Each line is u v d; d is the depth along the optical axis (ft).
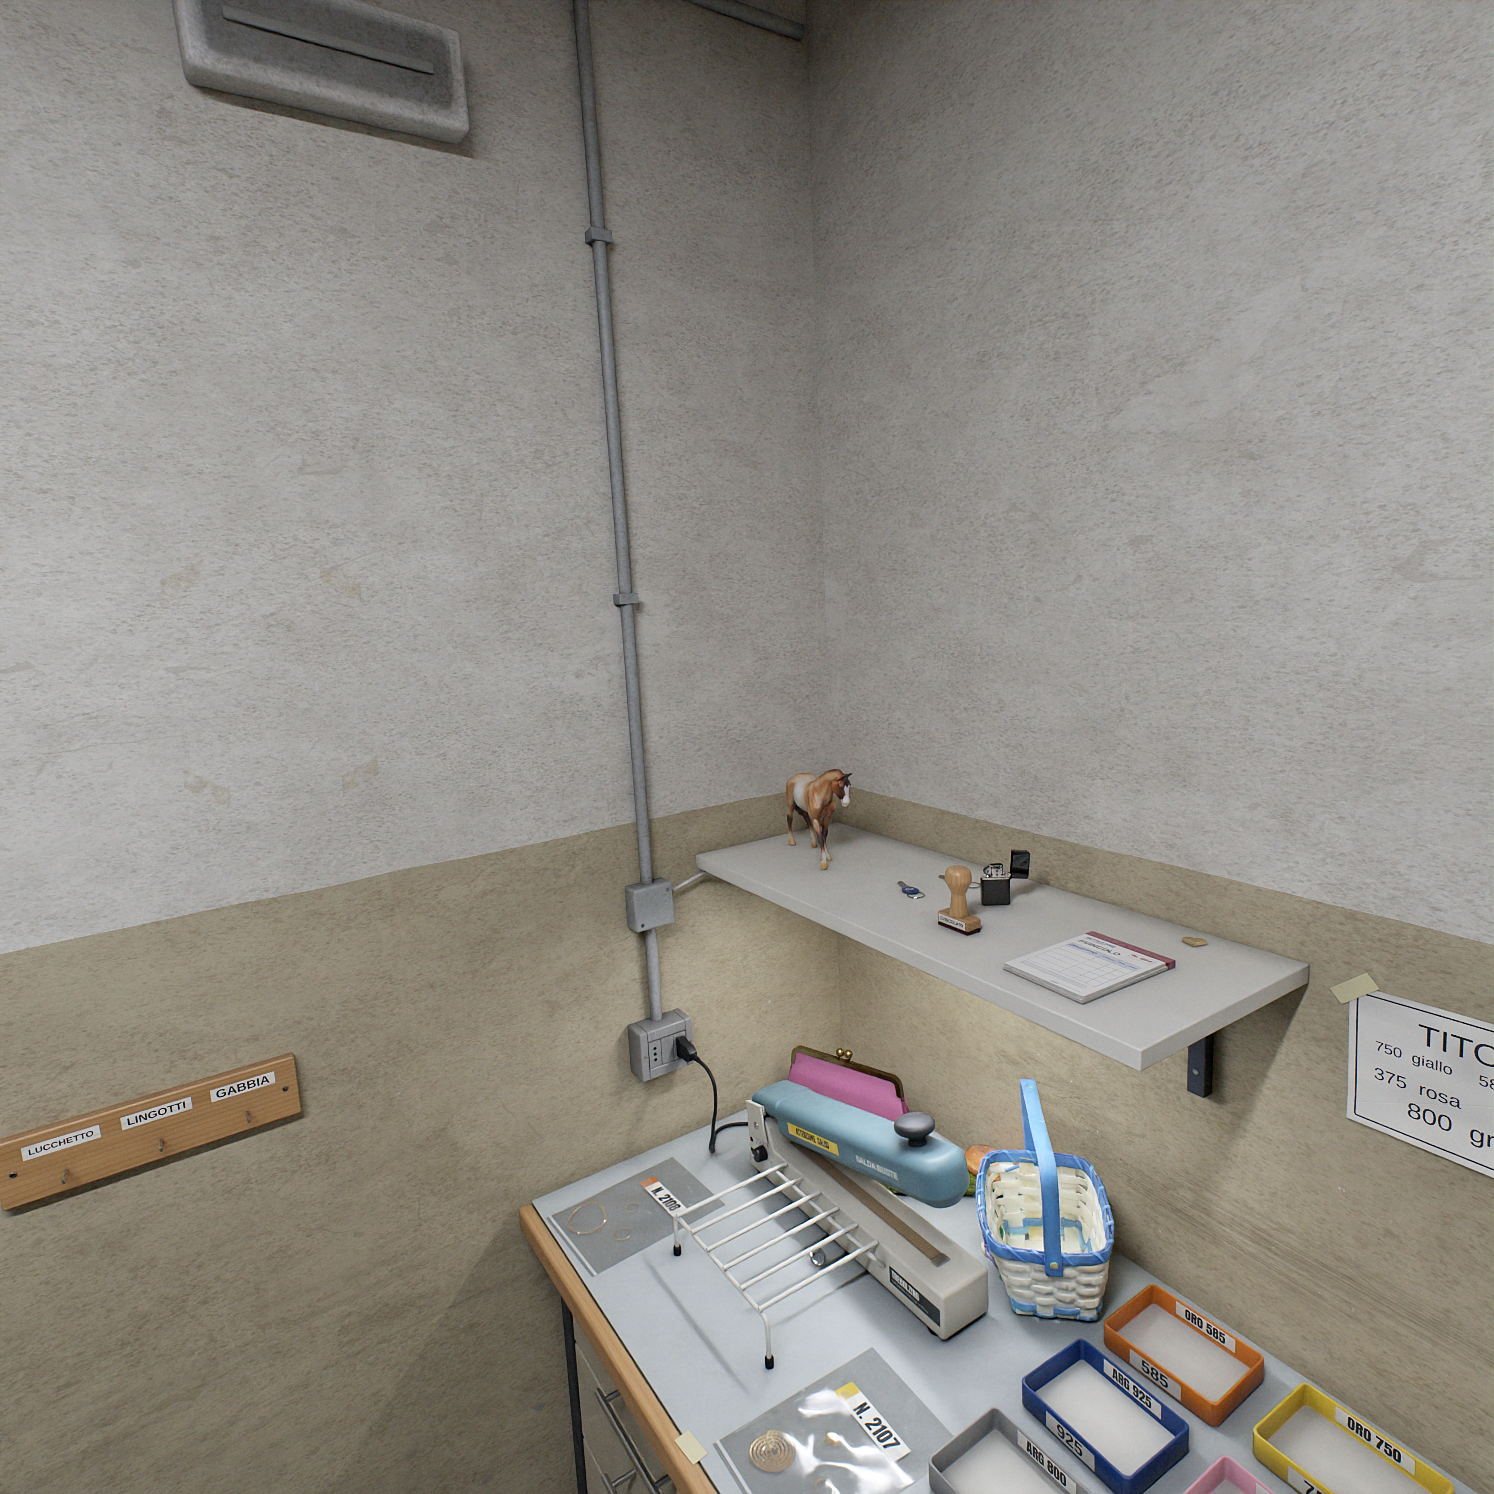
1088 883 3.968
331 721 3.862
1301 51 2.895
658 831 4.796
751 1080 5.336
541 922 4.492
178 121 3.362
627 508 4.487
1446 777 2.821
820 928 5.493
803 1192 4.225
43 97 3.160
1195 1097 3.685
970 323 4.092
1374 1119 3.127
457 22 3.829
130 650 3.456
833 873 4.453
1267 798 3.276
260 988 3.836
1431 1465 3.097
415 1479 4.480
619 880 4.703
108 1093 3.589
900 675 4.781
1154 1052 2.749
